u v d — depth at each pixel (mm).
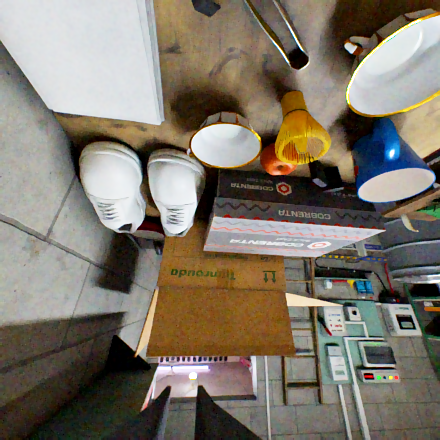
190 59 250
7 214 278
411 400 2204
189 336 517
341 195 460
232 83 276
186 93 291
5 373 314
